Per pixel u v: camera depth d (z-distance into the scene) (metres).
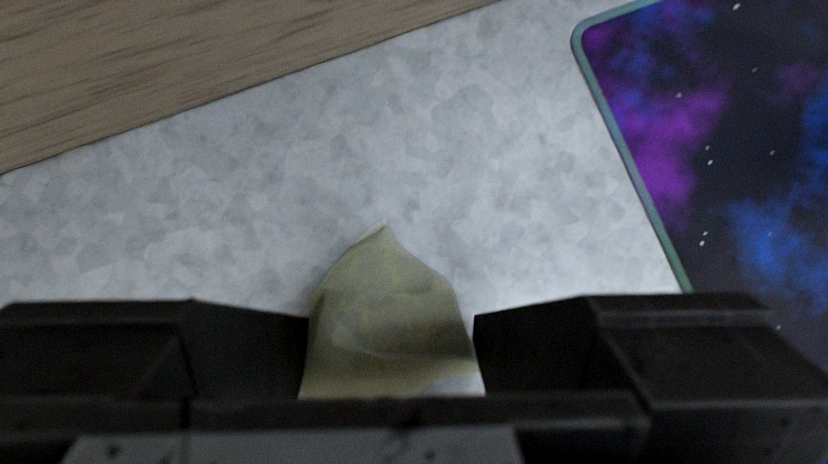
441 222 0.167
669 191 0.174
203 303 0.066
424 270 0.150
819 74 0.184
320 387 0.140
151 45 0.125
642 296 0.064
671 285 0.170
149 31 0.120
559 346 0.074
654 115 0.177
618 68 0.178
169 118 0.165
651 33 0.181
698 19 0.183
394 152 0.169
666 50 0.180
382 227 0.163
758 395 0.050
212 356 0.069
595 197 0.172
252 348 0.089
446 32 0.176
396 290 0.145
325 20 0.146
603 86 0.177
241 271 0.161
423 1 0.157
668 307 0.062
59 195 0.159
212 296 0.159
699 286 0.170
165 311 0.060
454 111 0.173
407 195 0.168
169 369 0.057
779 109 0.181
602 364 0.060
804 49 0.185
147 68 0.134
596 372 0.062
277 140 0.167
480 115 0.173
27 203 0.158
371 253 0.147
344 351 0.123
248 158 0.165
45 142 0.149
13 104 0.126
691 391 0.051
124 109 0.149
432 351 0.138
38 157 0.156
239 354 0.081
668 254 0.171
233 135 0.166
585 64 0.177
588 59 0.178
